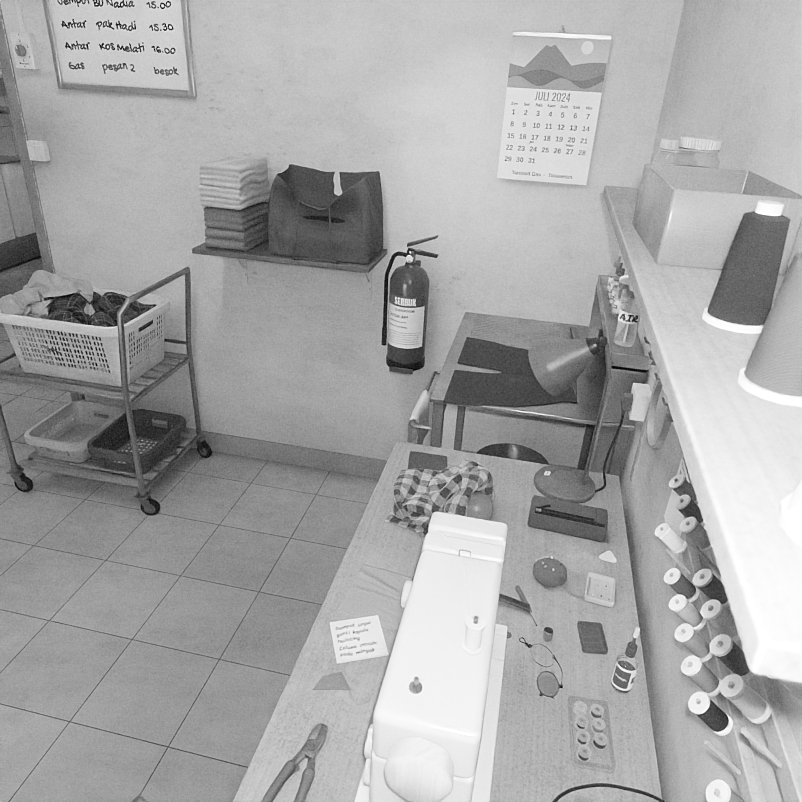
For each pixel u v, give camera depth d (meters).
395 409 2.754
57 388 2.449
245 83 2.298
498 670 1.024
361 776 0.939
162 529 2.549
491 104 2.154
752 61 1.124
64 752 1.728
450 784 0.677
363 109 2.250
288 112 2.310
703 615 0.726
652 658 1.211
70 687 1.903
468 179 2.276
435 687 0.738
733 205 0.757
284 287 2.616
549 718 1.037
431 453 1.726
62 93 2.462
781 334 0.463
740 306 0.596
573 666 1.130
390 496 1.547
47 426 2.794
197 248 2.335
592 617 1.233
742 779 0.675
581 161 2.156
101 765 1.701
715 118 1.329
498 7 2.028
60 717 1.817
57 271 2.821
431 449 1.743
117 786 1.655
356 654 1.126
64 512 2.614
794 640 0.272
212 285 2.684
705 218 0.769
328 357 2.714
